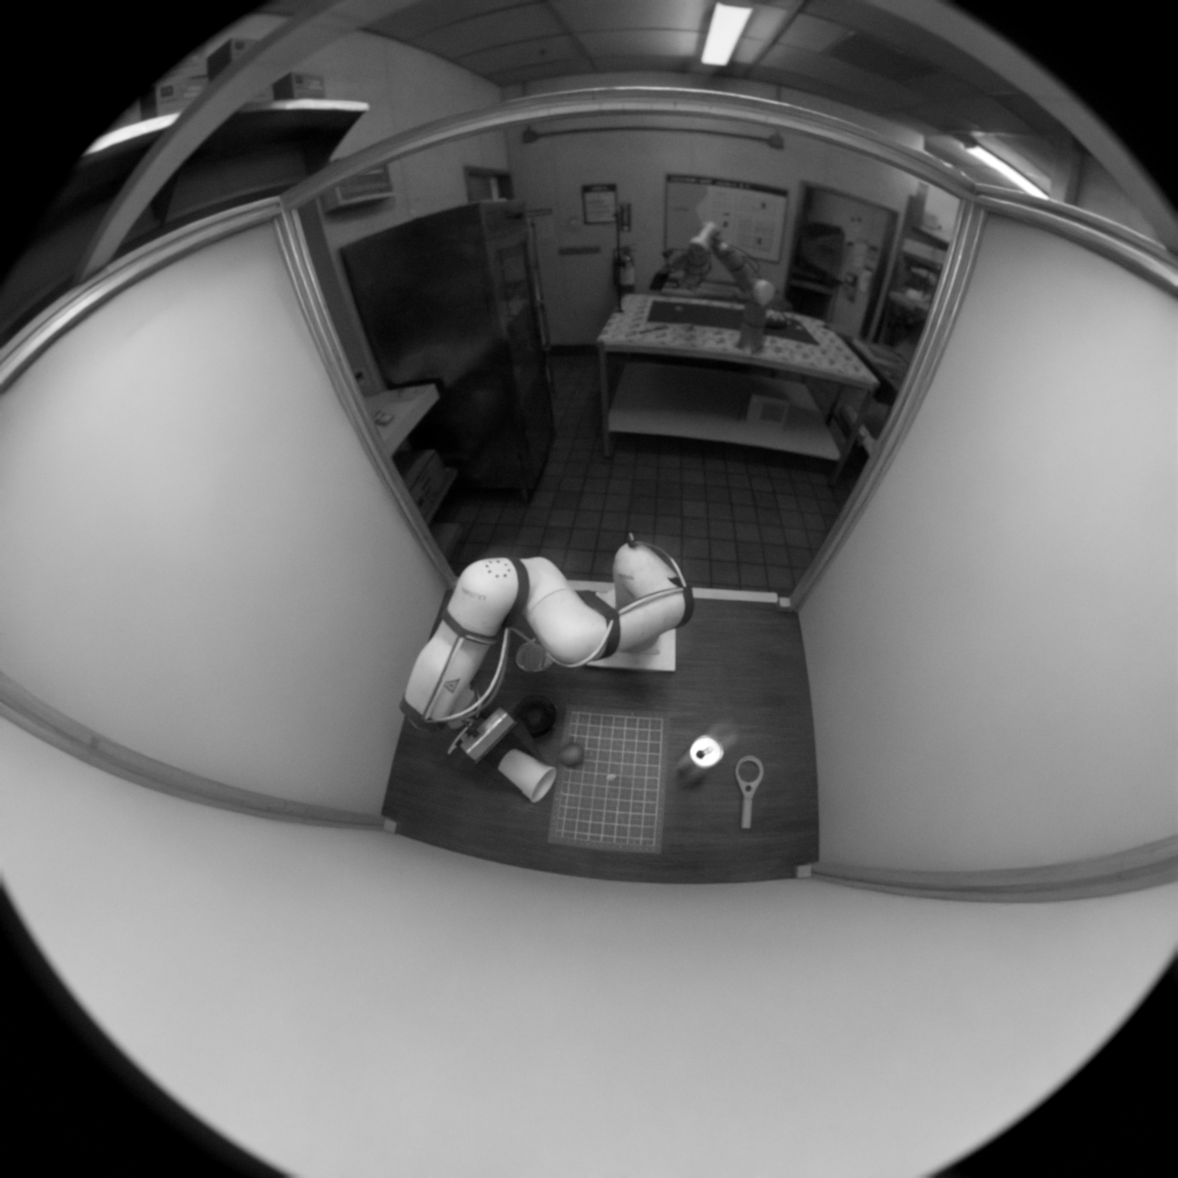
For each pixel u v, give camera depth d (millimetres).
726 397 2669
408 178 1107
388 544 706
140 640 196
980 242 180
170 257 104
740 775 690
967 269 219
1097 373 106
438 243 1023
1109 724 110
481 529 2223
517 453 1958
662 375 2897
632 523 2204
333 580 549
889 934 185
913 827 346
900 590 486
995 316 214
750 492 2348
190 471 253
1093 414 125
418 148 198
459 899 318
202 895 87
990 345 240
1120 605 117
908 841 345
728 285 2849
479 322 1342
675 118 1510
